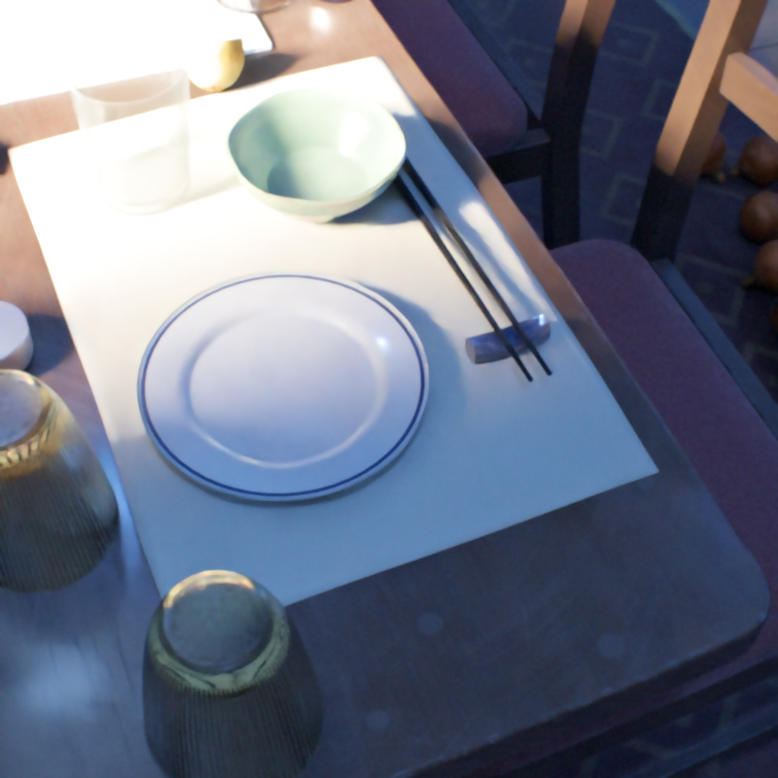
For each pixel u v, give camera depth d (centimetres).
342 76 89.1
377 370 71.2
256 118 80.5
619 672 61.0
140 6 93.6
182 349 71.4
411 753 58.2
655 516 66.7
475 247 78.7
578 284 114.2
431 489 67.5
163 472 67.8
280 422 69.1
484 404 71.1
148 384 69.7
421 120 86.2
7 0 94.3
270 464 66.9
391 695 60.1
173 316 72.7
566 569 64.6
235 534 65.5
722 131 197.2
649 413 70.9
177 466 66.3
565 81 126.6
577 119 131.4
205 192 81.4
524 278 77.1
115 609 62.6
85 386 71.4
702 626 62.6
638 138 195.4
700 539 65.8
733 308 173.5
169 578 63.8
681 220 119.3
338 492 67.2
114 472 67.8
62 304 75.2
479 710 59.6
